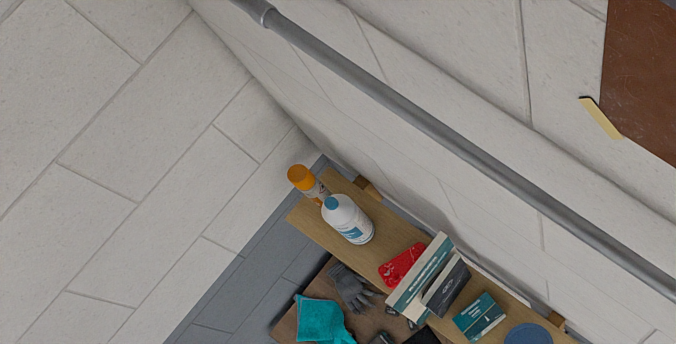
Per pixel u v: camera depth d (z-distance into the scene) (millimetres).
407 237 1774
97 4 1102
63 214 1297
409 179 1395
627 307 1127
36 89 1100
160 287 1687
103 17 1125
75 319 1497
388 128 1092
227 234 1796
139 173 1400
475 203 1176
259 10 690
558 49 490
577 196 768
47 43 1070
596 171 659
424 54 679
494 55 571
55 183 1239
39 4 1023
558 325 1738
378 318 2305
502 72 593
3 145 1109
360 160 1602
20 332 1382
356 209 1619
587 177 691
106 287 1520
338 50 872
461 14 542
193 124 1448
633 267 630
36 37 1049
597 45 450
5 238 1218
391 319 2304
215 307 1962
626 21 401
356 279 2310
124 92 1249
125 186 1389
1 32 1001
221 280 1904
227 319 2062
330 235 1777
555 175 752
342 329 2235
